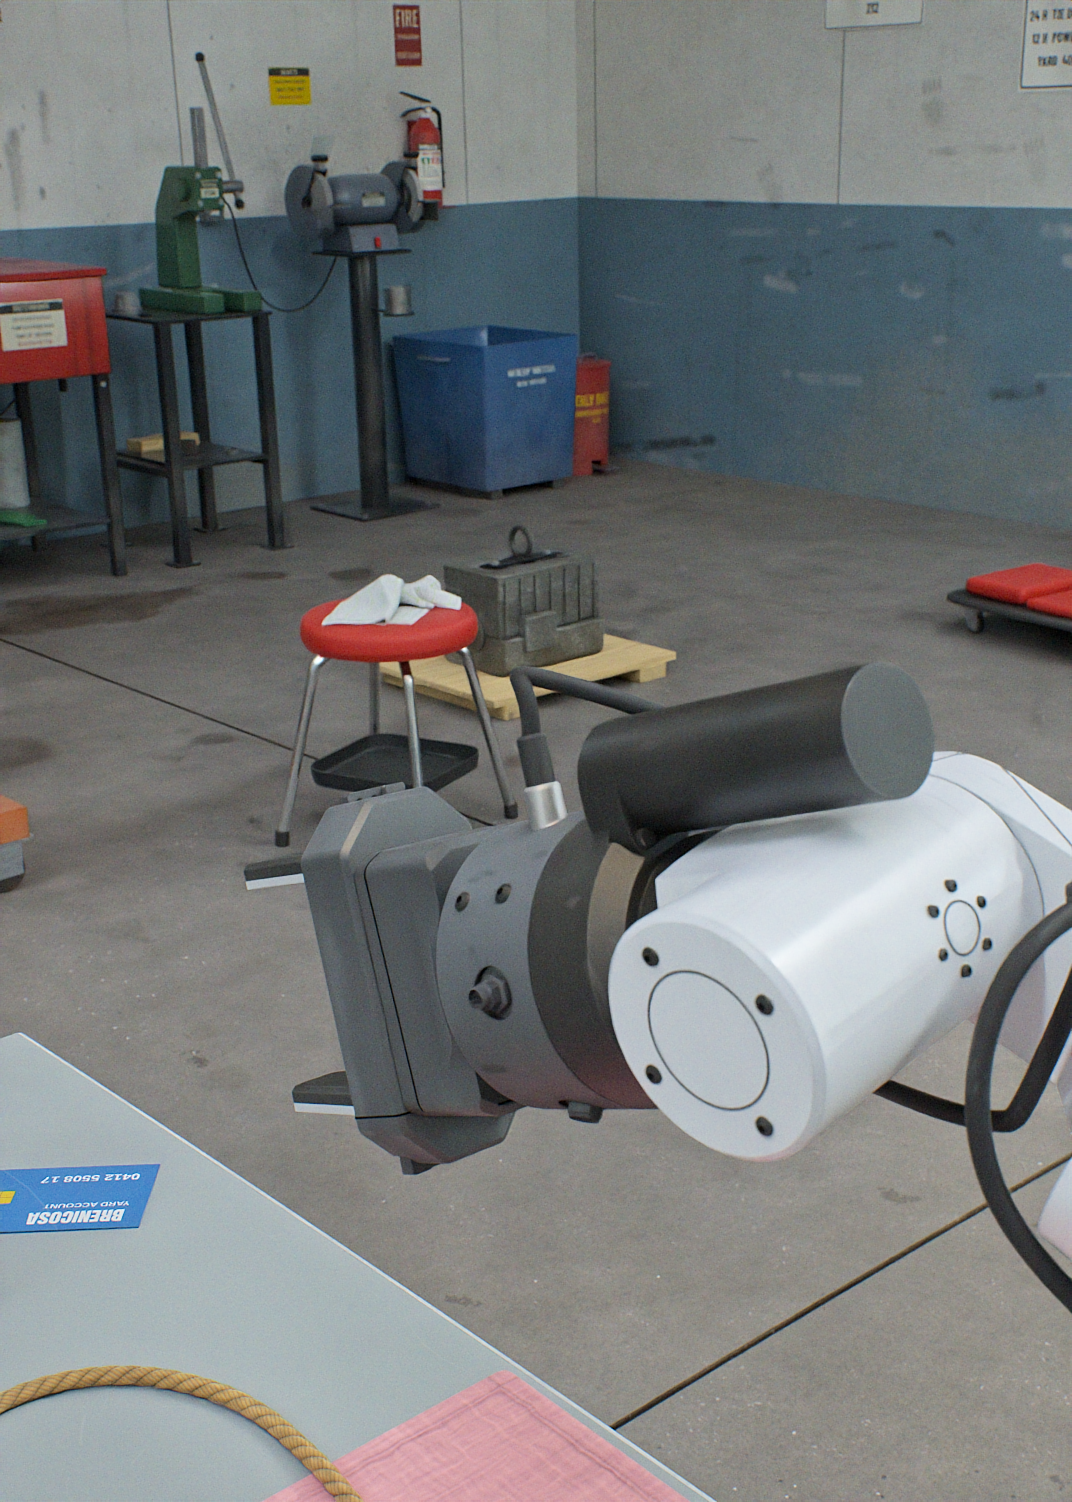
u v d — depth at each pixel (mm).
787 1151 467
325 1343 810
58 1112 999
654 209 7608
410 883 605
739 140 7227
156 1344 813
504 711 4679
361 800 640
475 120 7501
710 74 7261
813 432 7263
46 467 6654
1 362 5770
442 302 7580
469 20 7385
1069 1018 500
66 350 5893
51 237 6491
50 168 6444
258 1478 735
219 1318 828
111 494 6107
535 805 573
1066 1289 476
